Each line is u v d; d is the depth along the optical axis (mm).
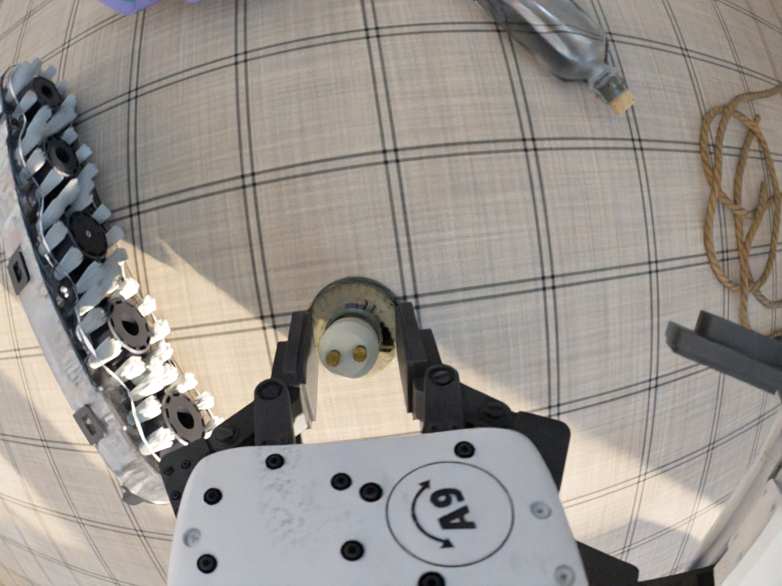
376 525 74
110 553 207
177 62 171
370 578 63
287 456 94
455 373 129
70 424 193
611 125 180
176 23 167
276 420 113
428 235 185
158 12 165
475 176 182
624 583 95
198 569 62
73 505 201
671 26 171
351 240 185
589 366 195
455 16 172
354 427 195
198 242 183
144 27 166
